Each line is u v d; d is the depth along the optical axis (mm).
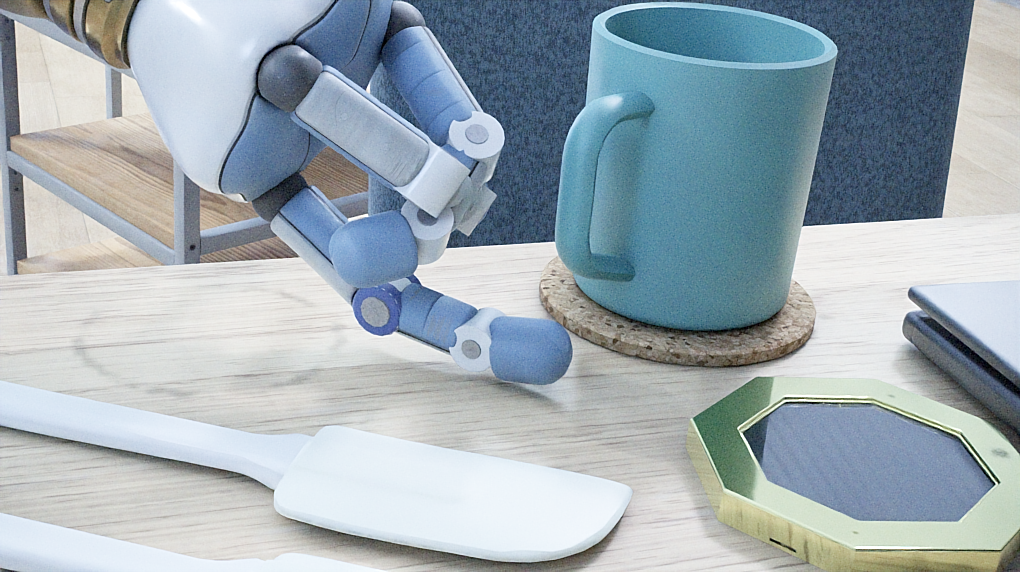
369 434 424
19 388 429
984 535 392
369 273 433
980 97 3595
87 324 487
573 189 460
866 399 460
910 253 602
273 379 462
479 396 462
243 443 410
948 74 931
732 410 445
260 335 489
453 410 453
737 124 468
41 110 2959
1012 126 3389
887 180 936
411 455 411
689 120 468
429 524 382
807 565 391
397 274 438
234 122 431
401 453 412
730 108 465
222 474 410
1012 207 2880
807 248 598
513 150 801
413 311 468
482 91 781
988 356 471
